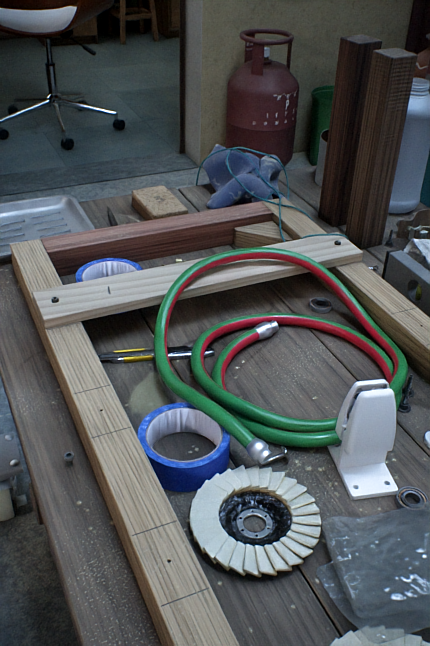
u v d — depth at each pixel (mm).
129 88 4334
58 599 1419
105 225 1166
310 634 573
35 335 904
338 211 1168
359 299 944
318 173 1322
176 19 5373
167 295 869
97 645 560
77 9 3133
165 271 930
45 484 697
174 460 681
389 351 867
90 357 796
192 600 545
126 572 616
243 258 936
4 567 1478
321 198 1189
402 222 1139
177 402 804
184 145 3423
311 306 968
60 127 3429
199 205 1241
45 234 1120
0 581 1450
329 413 795
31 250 998
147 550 582
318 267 942
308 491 698
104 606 588
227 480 689
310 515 658
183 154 3437
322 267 943
